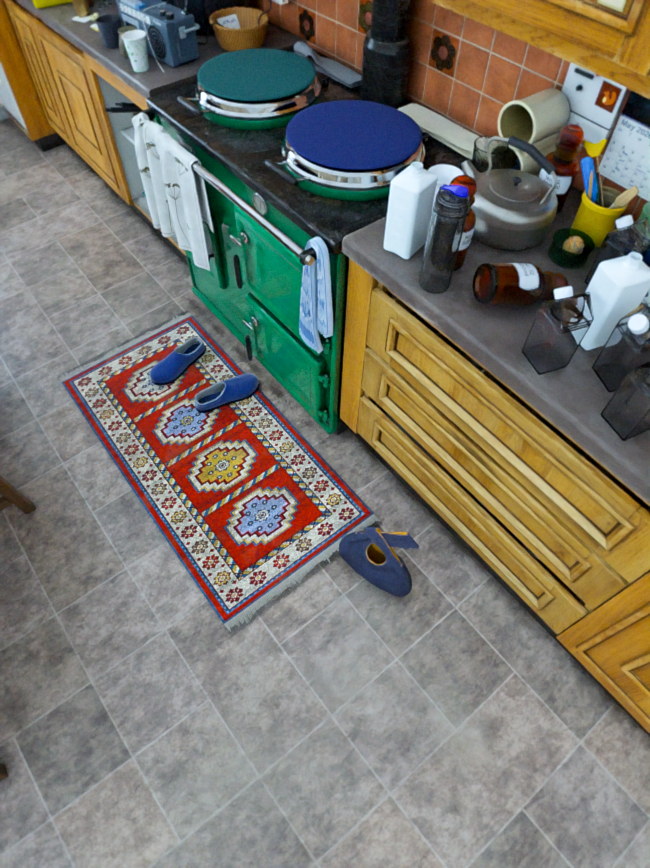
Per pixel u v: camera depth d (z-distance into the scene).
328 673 1.644
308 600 1.767
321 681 1.632
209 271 2.152
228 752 1.523
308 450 2.074
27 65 2.880
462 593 1.784
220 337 2.396
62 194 2.992
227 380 2.159
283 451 2.071
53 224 2.840
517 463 1.293
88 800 1.448
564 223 1.389
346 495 1.972
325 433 2.124
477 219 1.295
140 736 1.541
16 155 3.225
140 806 1.444
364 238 1.340
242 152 1.583
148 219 2.770
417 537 1.891
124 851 1.385
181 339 2.380
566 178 1.318
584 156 1.413
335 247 1.362
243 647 1.684
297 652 1.678
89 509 1.935
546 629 1.712
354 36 1.812
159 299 2.526
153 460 2.043
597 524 1.190
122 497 1.963
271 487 1.986
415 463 1.699
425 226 1.272
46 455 2.057
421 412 1.515
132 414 2.158
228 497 1.962
